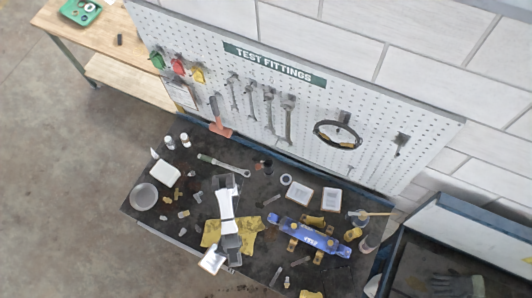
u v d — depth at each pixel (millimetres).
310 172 2047
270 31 1224
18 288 2765
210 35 1362
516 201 1442
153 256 2810
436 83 1087
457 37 918
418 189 1734
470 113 1132
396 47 1039
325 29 1101
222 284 2711
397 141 1403
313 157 1903
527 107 1017
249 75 1483
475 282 1826
